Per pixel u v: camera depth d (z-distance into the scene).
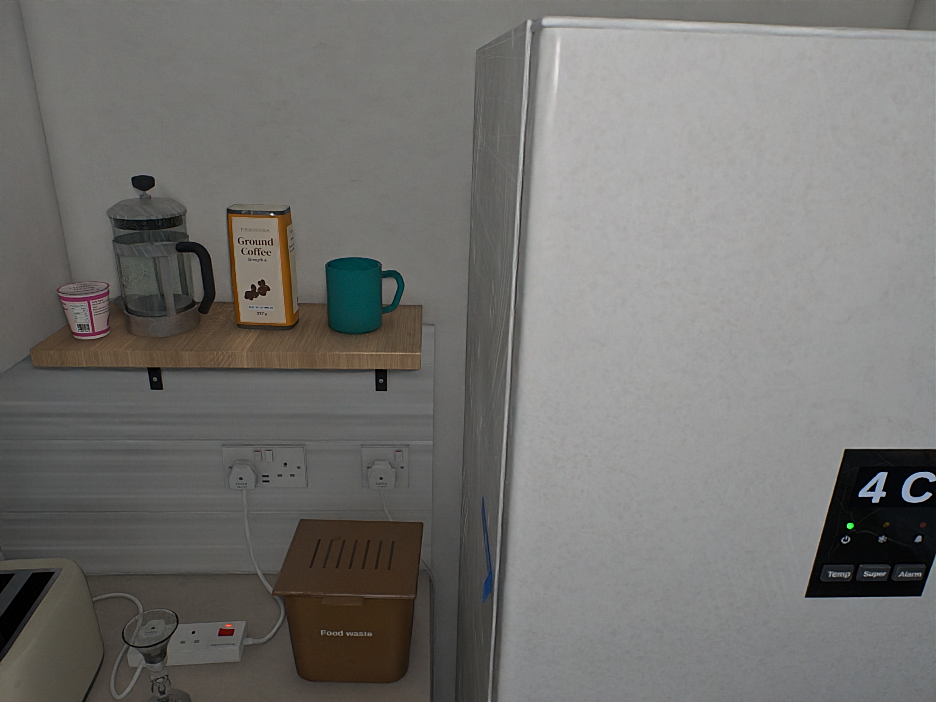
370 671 1.070
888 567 0.548
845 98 0.414
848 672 0.595
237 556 1.300
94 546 1.275
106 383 1.155
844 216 0.442
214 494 1.247
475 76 0.958
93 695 1.047
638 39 0.396
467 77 1.013
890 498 0.526
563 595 0.547
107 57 0.978
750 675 0.590
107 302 0.948
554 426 0.489
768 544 0.538
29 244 0.974
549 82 0.404
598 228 0.436
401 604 1.016
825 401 0.493
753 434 0.500
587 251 0.442
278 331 0.999
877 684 0.602
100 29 0.964
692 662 0.581
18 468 1.206
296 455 1.216
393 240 1.098
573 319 0.459
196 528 1.272
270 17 0.970
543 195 0.428
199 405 1.179
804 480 0.517
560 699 0.589
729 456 0.506
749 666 0.586
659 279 0.451
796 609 0.565
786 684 0.597
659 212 0.435
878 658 0.591
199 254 0.926
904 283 0.462
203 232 1.078
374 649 1.050
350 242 1.096
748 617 0.565
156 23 0.965
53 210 1.035
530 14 0.986
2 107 0.909
